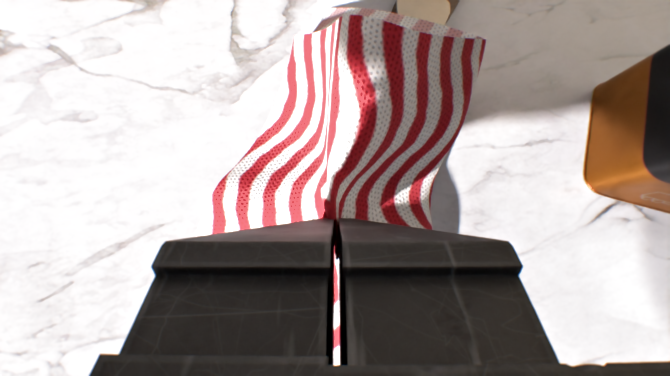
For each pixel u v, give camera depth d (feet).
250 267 0.177
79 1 0.668
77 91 0.641
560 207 0.656
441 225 0.640
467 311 0.164
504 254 0.182
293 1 0.690
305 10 0.688
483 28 0.703
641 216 0.662
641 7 0.731
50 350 0.575
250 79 0.662
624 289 0.640
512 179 0.659
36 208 0.607
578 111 0.687
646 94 0.562
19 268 0.591
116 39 0.660
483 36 0.700
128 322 0.588
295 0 0.690
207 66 0.661
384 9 0.698
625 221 0.659
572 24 0.715
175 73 0.656
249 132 0.647
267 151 0.596
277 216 0.527
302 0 0.691
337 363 0.518
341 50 0.437
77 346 0.578
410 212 0.569
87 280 0.594
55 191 0.613
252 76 0.663
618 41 0.715
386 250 0.184
